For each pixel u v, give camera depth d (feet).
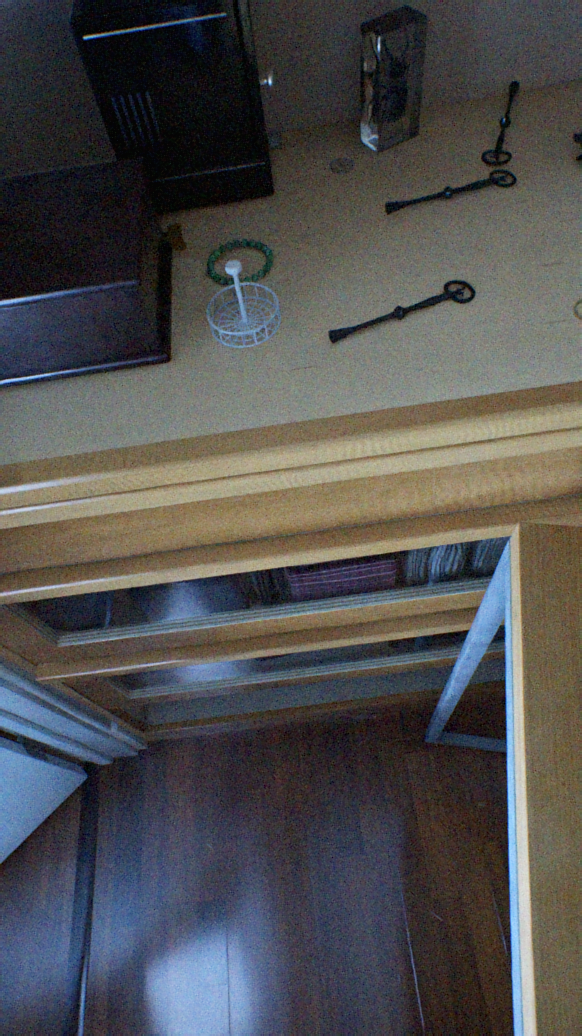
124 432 1.670
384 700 4.428
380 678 4.513
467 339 1.714
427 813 4.273
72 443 1.669
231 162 2.026
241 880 4.181
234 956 3.969
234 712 4.496
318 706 4.455
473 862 4.096
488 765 4.389
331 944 3.948
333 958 3.910
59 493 1.649
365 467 1.689
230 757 4.600
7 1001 3.981
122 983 3.961
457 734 4.437
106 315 1.636
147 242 1.776
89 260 1.583
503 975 3.784
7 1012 3.952
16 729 3.493
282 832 4.306
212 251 2.033
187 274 1.986
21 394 1.786
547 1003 1.237
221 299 1.906
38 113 2.235
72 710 3.587
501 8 2.108
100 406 1.729
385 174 2.153
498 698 4.618
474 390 1.619
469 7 2.095
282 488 1.737
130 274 1.536
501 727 4.510
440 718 3.782
